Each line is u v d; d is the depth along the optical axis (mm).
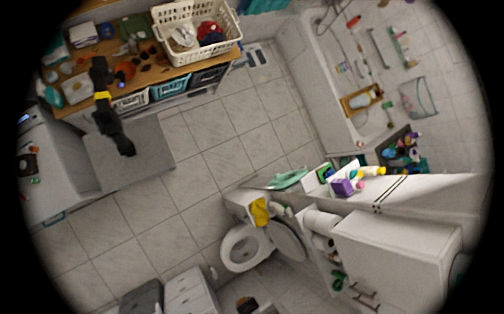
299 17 2115
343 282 1150
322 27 2537
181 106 2129
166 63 1281
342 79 2762
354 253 737
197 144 2165
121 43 1180
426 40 1799
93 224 1742
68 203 1051
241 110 2383
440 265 449
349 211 925
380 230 679
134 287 1826
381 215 755
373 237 664
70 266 1623
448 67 1739
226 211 2231
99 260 1732
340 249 807
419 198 669
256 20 2024
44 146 1002
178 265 2002
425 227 583
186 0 1154
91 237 1725
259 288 1896
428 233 555
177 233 2025
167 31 1290
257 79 2492
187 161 2114
